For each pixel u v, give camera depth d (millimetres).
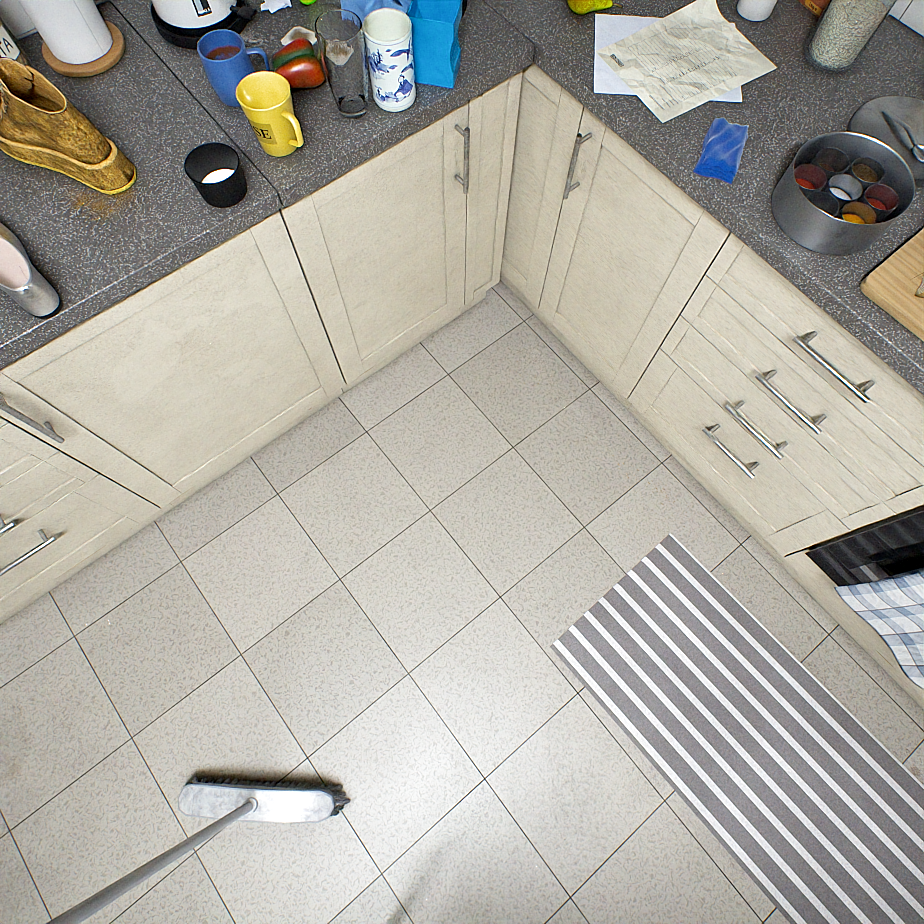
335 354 1588
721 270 1162
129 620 1658
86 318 977
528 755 1556
